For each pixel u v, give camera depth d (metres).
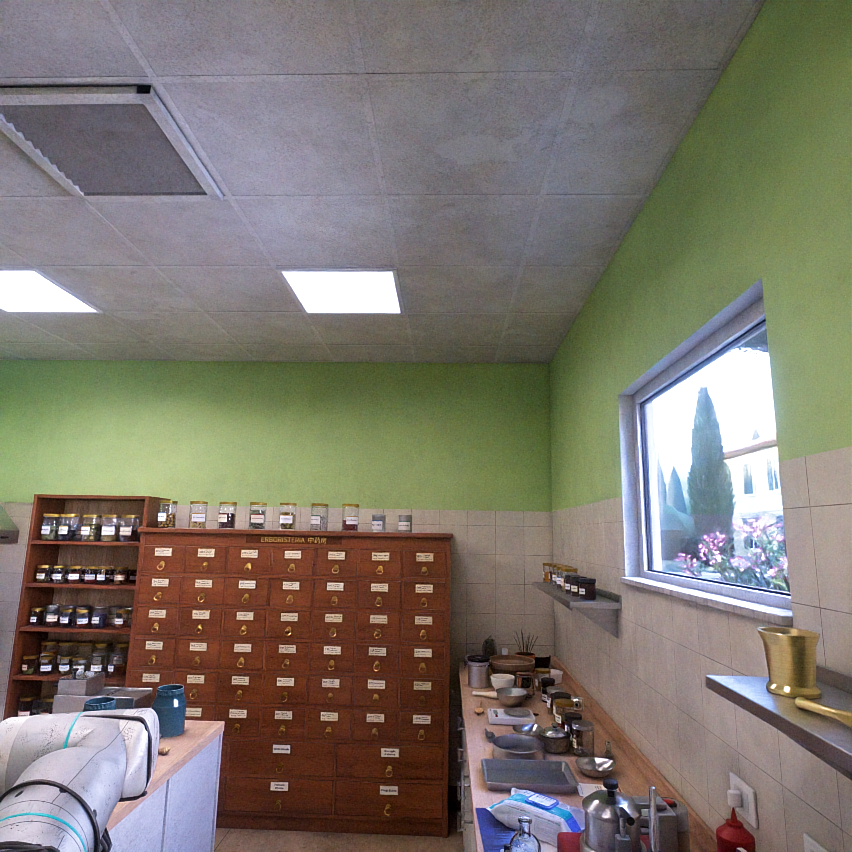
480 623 4.057
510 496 4.208
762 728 1.381
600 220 2.395
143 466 4.347
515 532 4.161
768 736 1.355
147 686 3.623
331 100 1.759
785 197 1.312
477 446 4.282
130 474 4.340
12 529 3.863
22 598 3.886
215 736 2.558
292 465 4.307
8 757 0.682
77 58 1.620
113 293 3.234
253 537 3.767
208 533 3.783
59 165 2.077
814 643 1.044
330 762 3.506
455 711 3.960
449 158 2.019
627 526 2.483
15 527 3.906
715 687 1.145
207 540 3.775
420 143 1.944
